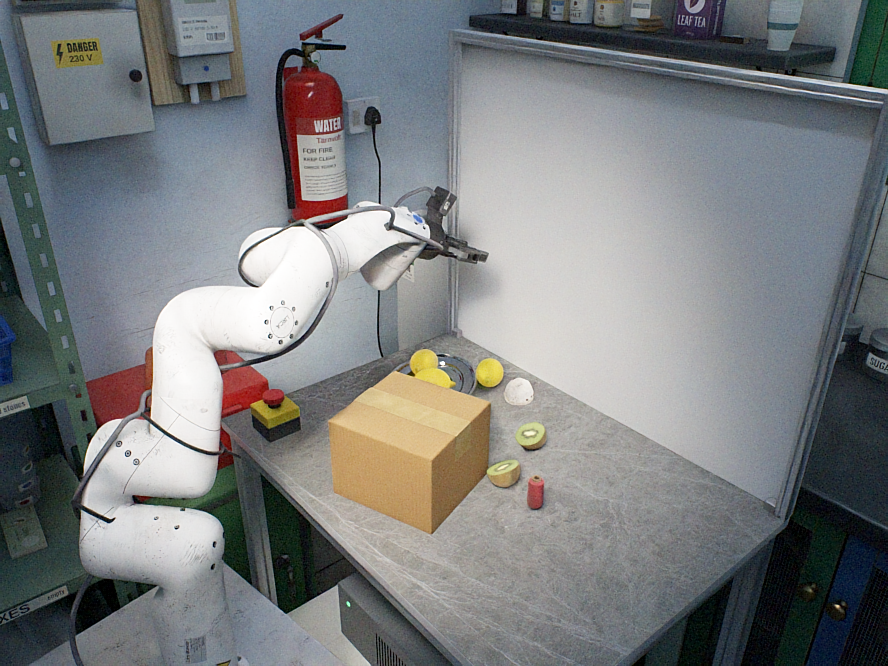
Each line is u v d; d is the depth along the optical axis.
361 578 1.713
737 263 1.211
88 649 1.154
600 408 1.544
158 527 0.939
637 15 1.795
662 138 1.248
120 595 1.569
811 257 1.116
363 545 1.204
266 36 1.822
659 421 1.434
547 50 1.356
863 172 1.026
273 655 1.148
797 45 1.643
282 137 1.818
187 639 0.986
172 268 1.883
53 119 1.521
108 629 1.188
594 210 1.402
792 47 1.613
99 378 1.784
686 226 1.262
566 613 1.088
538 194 1.499
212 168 1.855
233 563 1.815
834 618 1.325
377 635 1.616
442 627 1.064
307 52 1.782
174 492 0.941
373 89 2.065
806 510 1.342
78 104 1.540
